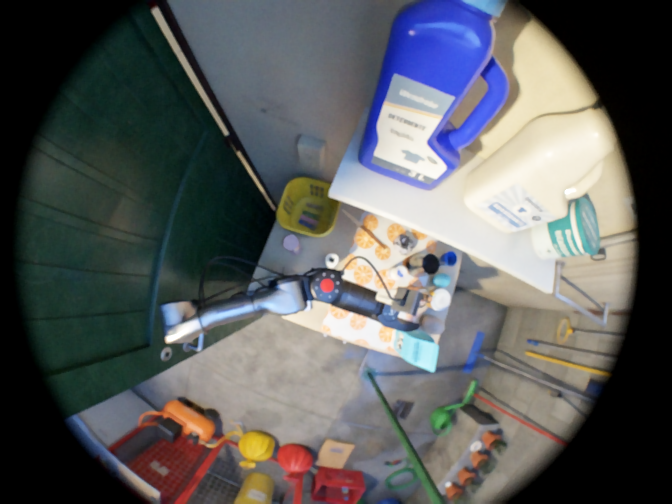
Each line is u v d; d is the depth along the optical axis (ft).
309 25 0.676
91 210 0.742
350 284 1.318
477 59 0.305
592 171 0.361
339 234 2.545
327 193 2.413
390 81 0.497
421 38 0.319
